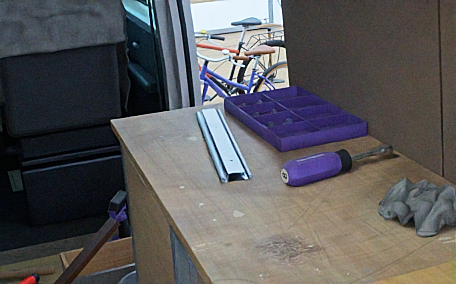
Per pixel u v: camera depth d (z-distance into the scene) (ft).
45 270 8.773
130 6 11.710
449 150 3.263
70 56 9.288
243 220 3.081
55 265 9.037
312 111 4.349
